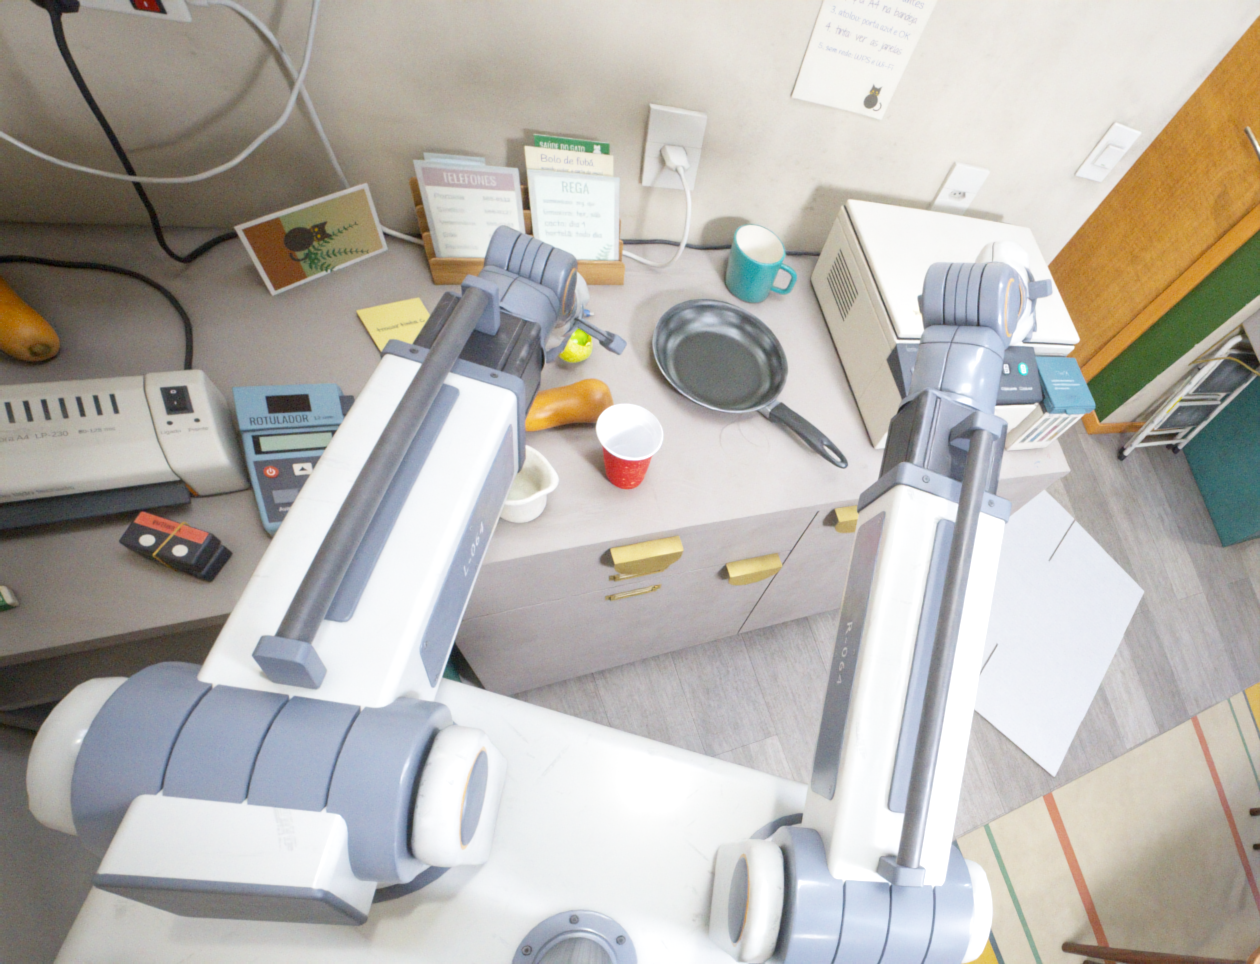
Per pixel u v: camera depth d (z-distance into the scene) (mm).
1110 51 897
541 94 678
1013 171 1081
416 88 618
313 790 274
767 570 1144
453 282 779
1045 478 1308
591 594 985
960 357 450
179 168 586
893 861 406
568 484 818
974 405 448
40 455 503
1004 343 485
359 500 316
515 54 628
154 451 550
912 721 423
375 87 601
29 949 599
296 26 526
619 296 902
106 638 553
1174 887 2284
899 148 951
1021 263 561
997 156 1035
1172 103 1036
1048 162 1086
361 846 288
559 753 485
